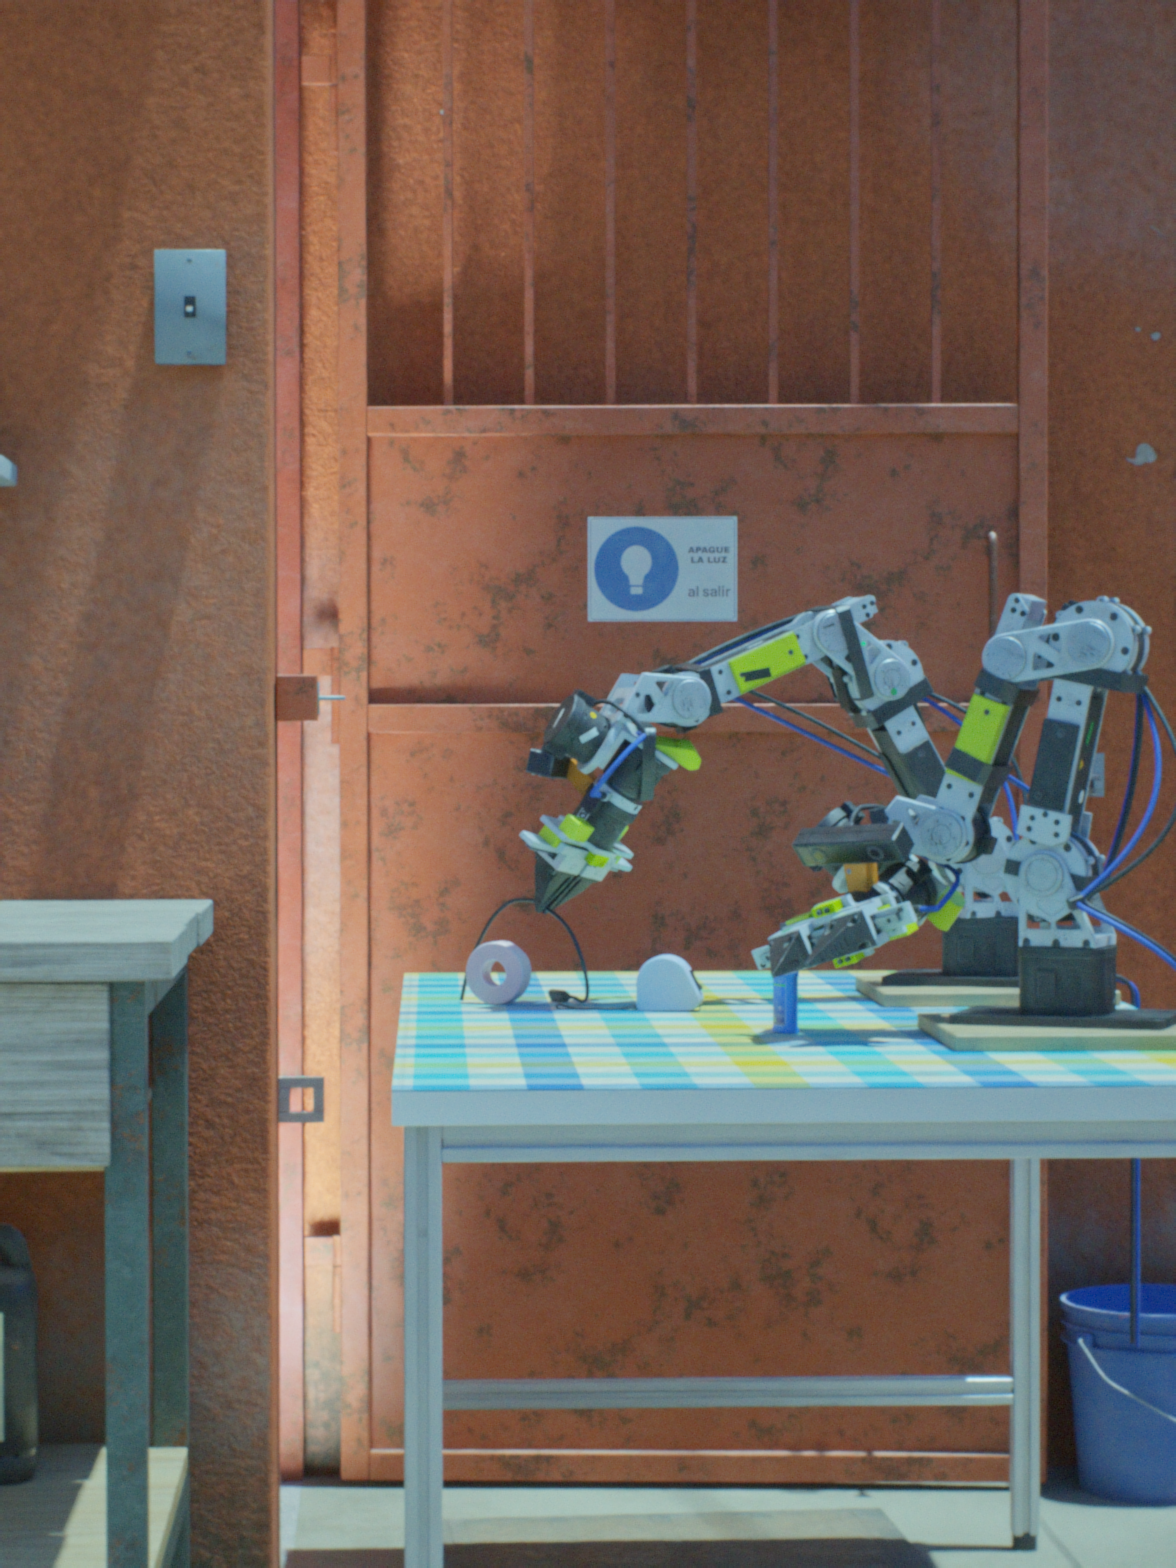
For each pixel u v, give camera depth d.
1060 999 3.404
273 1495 3.677
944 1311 4.738
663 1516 4.561
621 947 4.744
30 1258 3.646
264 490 3.646
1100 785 4.832
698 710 3.811
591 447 4.733
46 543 3.634
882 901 3.400
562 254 4.817
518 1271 4.755
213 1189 3.655
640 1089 2.987
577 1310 4.754
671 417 4.711
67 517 3.635
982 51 4.844
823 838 3.467
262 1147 3.657
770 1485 4.766
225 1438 3.660
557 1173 4.752
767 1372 4.747
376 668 4.748
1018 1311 4.373
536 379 4.818
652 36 4.819
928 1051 3.319
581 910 4.744
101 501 3.637
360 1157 4.742
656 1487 4.755
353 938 4.737
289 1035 4.784
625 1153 2.996
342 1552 4.385
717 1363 4.749
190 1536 3.660
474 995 4.012
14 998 2.986
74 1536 3.207
